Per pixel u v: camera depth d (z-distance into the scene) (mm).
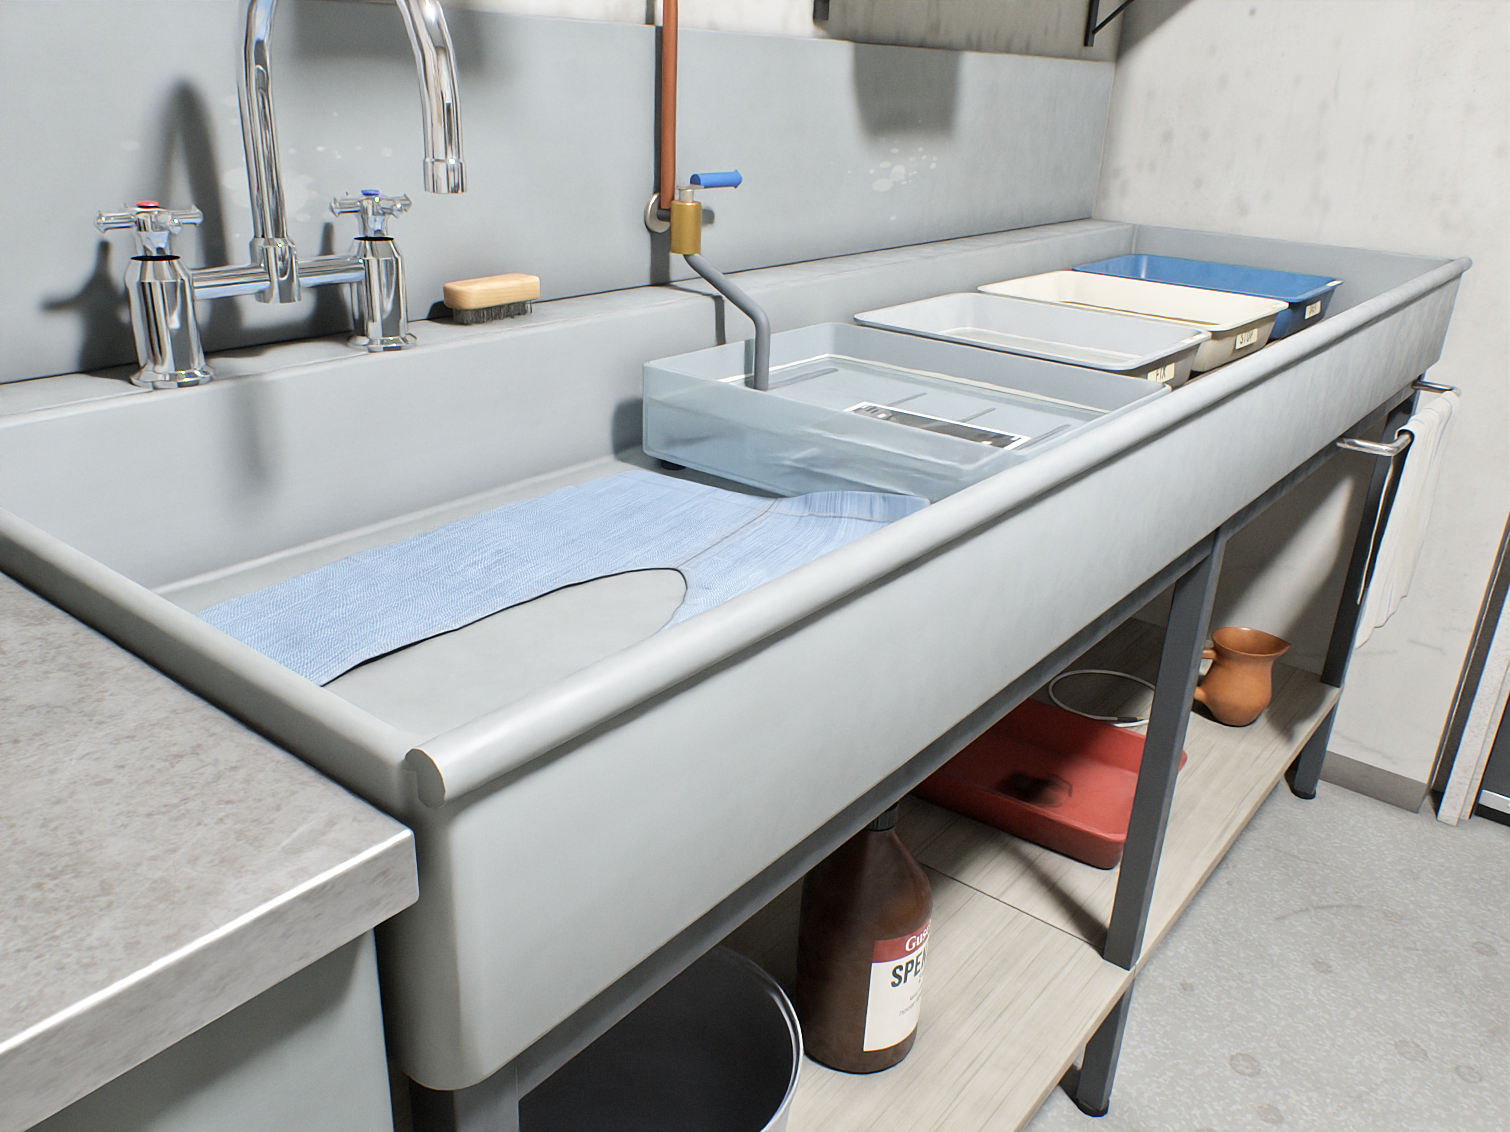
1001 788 1661
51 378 814
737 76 1272
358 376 906
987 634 723
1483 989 1657
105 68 790
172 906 352
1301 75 1853
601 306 1139
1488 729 1981
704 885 544
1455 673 1956
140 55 805
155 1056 363
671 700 485
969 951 1354
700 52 1219
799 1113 1134
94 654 494
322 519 915
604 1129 1014
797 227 1425
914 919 1125
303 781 415
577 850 463
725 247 1332
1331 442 1436
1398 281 1800
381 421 933
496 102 1040
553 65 1077
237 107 865
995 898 1446
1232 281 1917
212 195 868
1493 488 1848
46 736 435
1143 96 2007
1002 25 1697
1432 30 1733
